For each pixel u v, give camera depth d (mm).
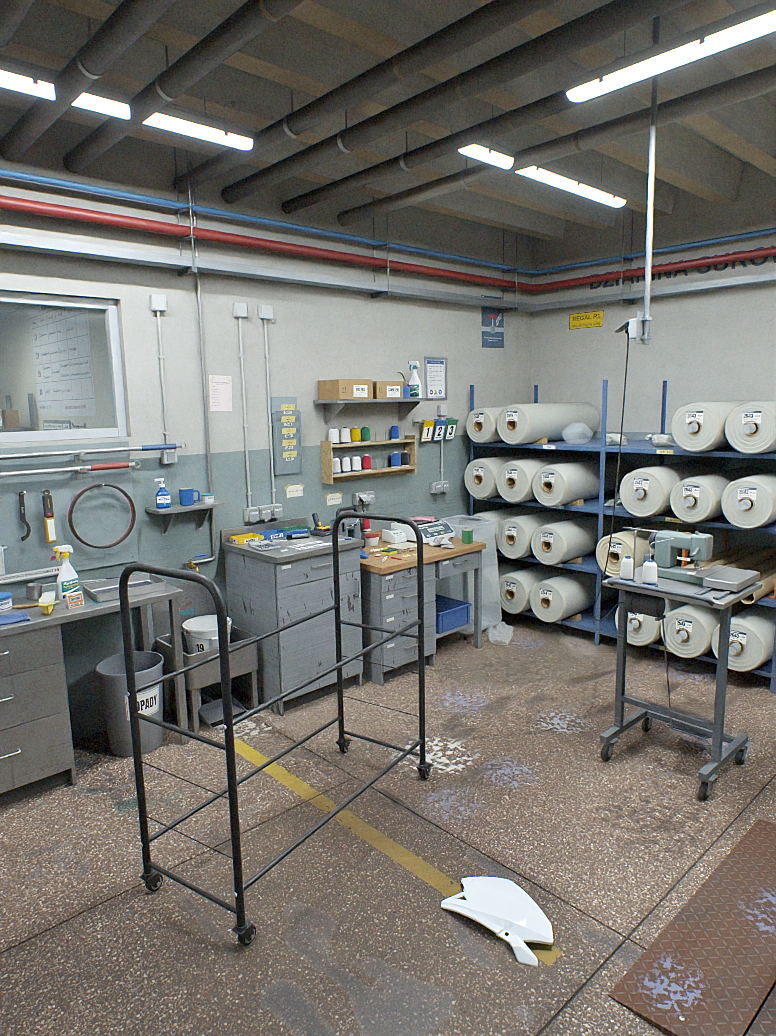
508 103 3093
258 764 3412
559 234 5698
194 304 3898
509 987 2081
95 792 3188
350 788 3184
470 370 5582
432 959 2194
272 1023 1975
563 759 3400
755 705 3941
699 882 2514
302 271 4373
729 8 2350
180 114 2897
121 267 3598
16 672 3010
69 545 3352
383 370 4935
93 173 3452
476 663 4666
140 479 3791
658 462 5377
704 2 2312
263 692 4047
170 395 3858
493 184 4364
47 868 2663
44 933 2330
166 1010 2023
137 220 3494
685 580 3171
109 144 3033
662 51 2358
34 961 2211
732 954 2155
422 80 3217
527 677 4413
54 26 2560
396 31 2521
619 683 3383
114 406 3719
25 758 3073
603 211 5252
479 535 5534
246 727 3807
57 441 3473
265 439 4317
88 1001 2058
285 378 4371
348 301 4652
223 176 3935
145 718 2357
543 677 4407
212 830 2887
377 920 2365
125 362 3666
